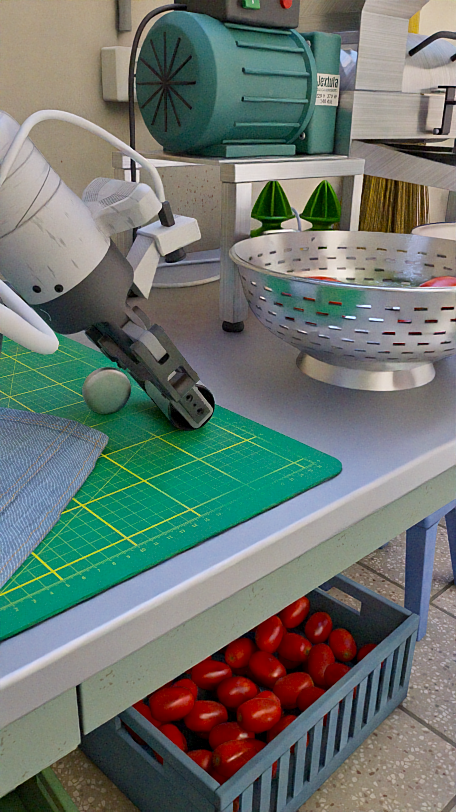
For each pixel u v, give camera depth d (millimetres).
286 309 610
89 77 1057
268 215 1273
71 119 453
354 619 1326
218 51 745
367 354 606
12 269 455
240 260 639
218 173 1286
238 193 759
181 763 939
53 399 614
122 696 438
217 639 490
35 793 988
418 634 1433
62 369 685
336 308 578
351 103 890
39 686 332
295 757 1023
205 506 455
